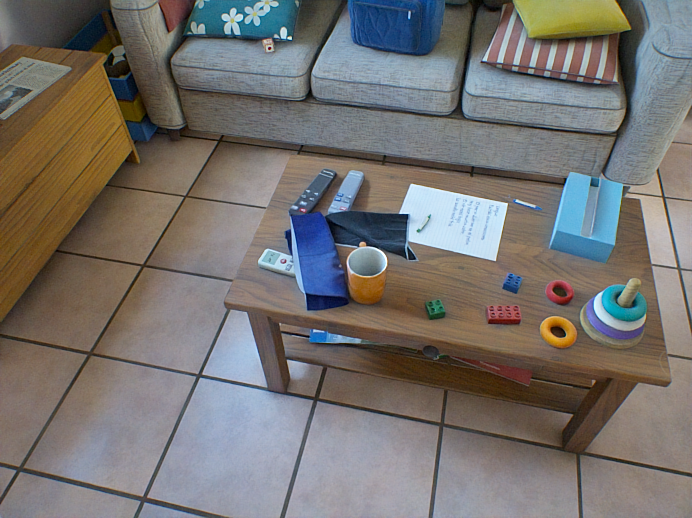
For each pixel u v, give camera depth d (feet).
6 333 5.361
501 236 4.104
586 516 4.158
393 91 5.795
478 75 5.708
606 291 3.426
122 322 5.416
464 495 4.277
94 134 6.061
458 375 4.466
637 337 3.452
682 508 4.180
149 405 4.831
